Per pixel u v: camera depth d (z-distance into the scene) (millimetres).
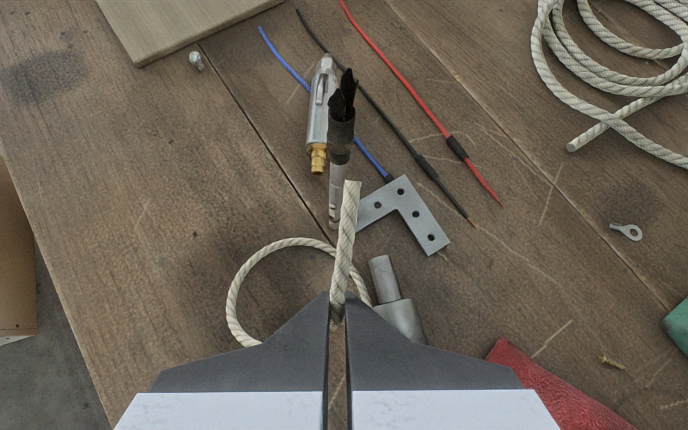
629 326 225
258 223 238
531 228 245
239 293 222
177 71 277
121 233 232
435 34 301
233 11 290
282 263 229
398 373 73
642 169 264
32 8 293
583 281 233
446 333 219
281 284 225
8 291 969
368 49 293
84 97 266
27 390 977
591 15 304
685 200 257
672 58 303
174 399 64
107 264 224
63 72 272
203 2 292
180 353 209
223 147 256
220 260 228
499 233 242
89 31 287
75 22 290
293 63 284
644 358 218
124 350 208
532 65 294
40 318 1041
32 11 292
